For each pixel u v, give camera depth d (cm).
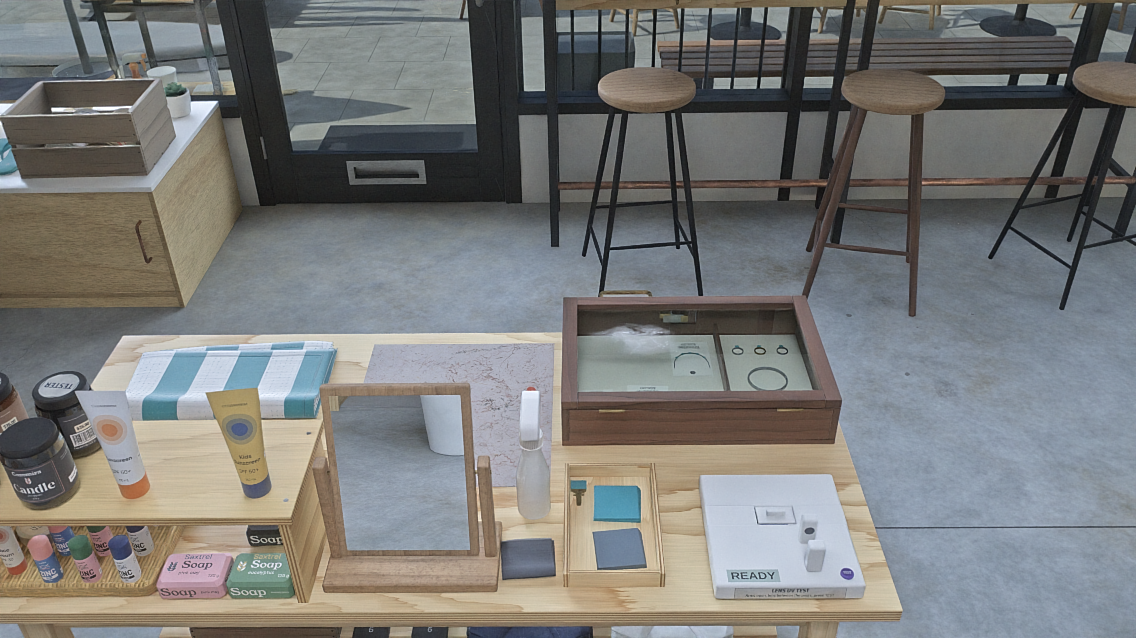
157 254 317.7
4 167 312.8
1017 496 250.1
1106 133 321.0
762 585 130.7
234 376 171.8
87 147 303.5
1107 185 379.6
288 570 134.0
